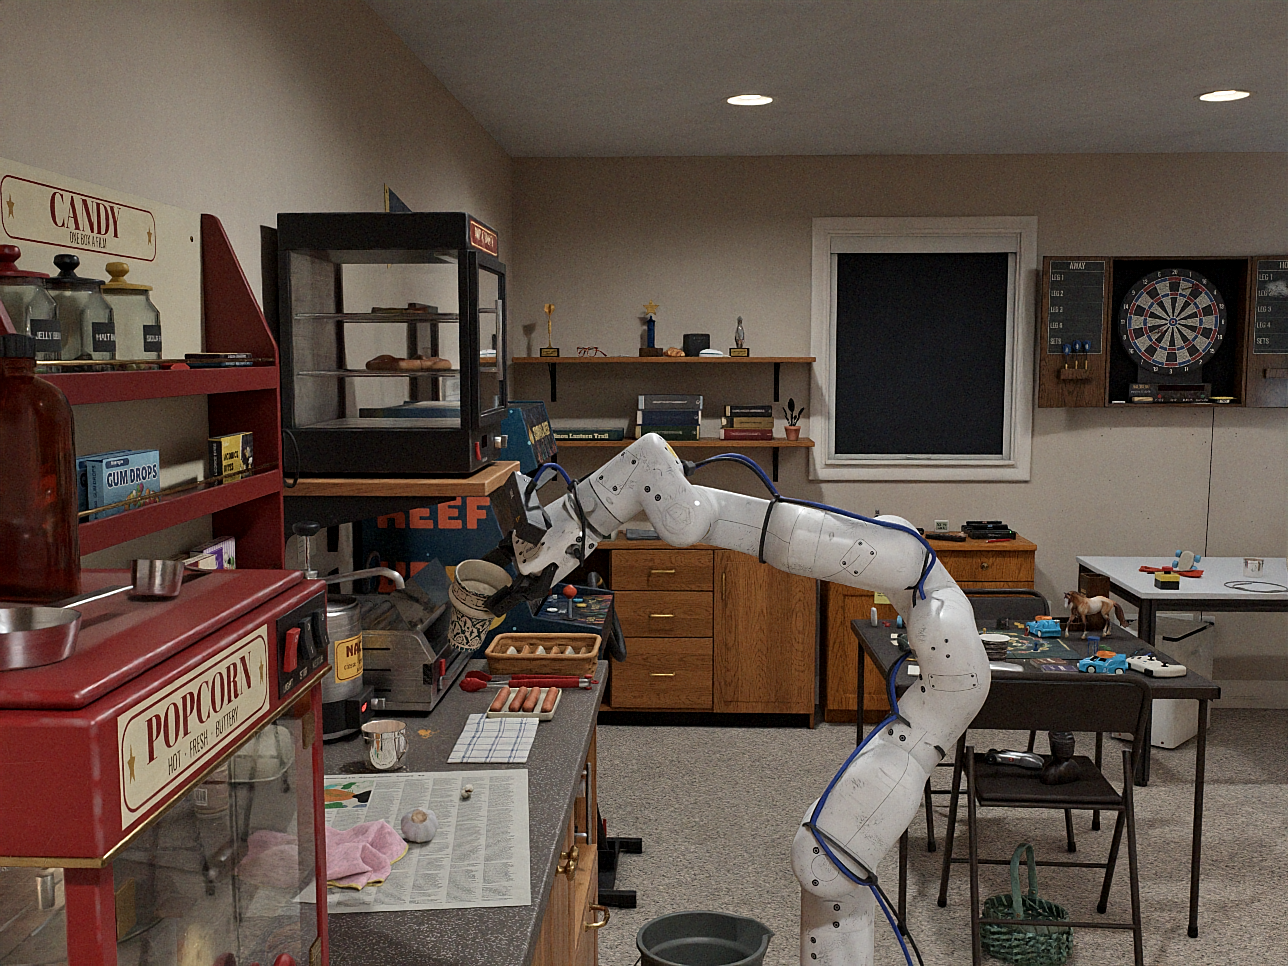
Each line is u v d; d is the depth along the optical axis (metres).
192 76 2.082
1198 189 5.589
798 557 1.574
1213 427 5.693
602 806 4.555
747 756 5.117
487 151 5.040
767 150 5.509
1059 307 5.529
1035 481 5.750
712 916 3.093
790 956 3.422
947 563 5.407
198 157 2.108
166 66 1.979
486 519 3.030
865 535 1.563
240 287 2.103
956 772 3.447
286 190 2.563
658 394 5.688
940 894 3.701
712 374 5.758
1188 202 5.596
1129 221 5.615
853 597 5.446
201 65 2.120
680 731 5.456
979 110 4.603
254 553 2.149
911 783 1.524
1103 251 5.633
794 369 5.741
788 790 4.720
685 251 5.706
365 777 2.094
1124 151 5.546
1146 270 5.626
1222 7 3.231
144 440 1.881
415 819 1.802
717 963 3.089
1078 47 3.653
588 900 2.690
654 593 5.431
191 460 2.057
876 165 5.634
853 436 5.791
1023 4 3.201
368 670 2.433
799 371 5.741
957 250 5.660
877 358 5.750
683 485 1.595
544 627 3.052
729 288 5.716
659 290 5.729
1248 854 4.114
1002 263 5.684
